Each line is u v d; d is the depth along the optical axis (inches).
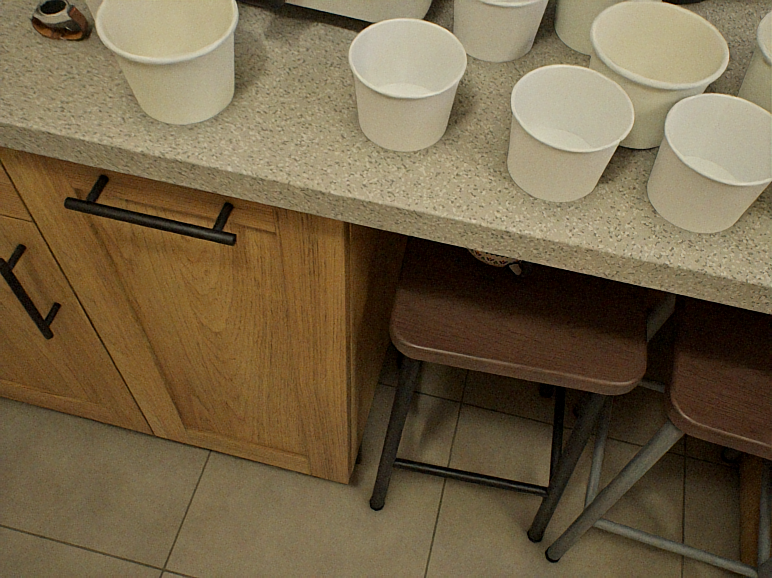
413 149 25.85
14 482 55.00
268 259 31.44
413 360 37.55
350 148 25.88
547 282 37.09
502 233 24.42
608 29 26.15
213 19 26.47
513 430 58.90
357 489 55.78
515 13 26.65
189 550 52.86
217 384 43.58
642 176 25.73
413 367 38.14
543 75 24.58
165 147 25.55
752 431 33.11
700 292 24.45
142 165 26.07
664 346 63.70
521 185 25.06
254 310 35.31
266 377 41.15
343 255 29.35
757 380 34.54
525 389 60.92
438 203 24.68
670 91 23.76
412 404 59.77
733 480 57.38
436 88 26.98
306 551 53.16
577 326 35.75
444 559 53.25
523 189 25.11
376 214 25.18
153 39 26.93
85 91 26.89
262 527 53.95
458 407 59.79
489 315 35.88
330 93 27.35
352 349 37.60
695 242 24.22
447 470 48.35
